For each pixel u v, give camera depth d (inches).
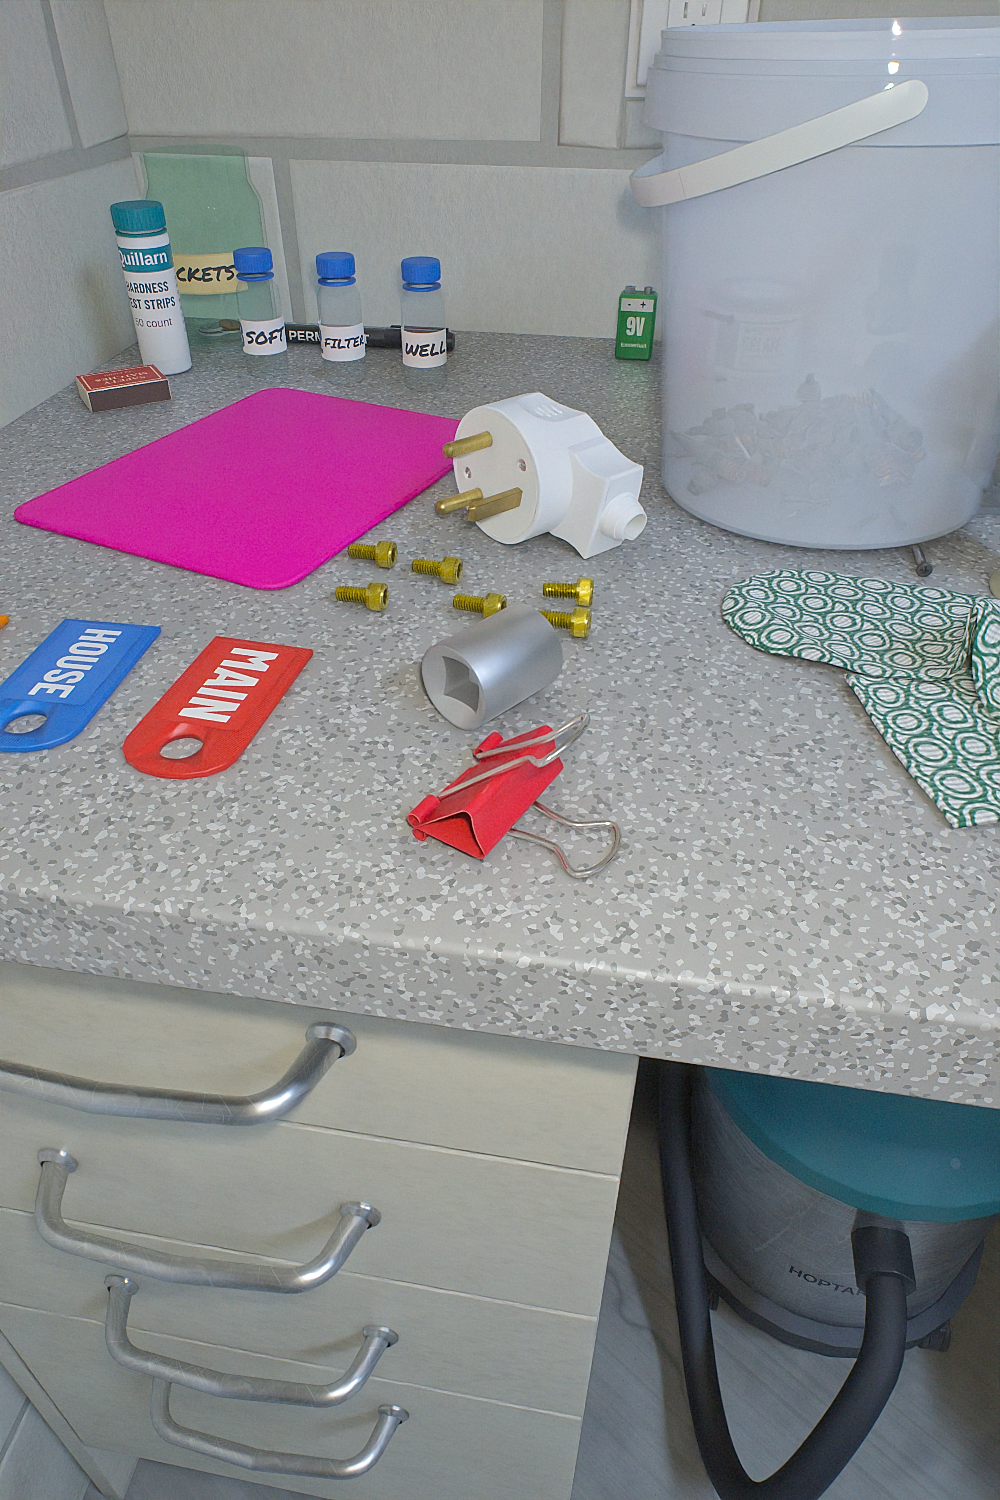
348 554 18.38
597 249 29.26
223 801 13.20
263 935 11.65
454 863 12.28
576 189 28.40
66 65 26.32
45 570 18.33
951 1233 32.77
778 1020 10.97
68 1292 24.16
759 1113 32.68
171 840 12.60
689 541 19.27
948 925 11.47
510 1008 11.68
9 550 18.96
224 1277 17.80
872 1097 30.79
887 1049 10.95
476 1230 18.55
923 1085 11.23
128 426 24.18
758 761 13.87
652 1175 45.86
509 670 13.89
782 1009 10.85
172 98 28.75
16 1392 30.77
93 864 12.26
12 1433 30.93
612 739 14.27
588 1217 17.52
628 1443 37.48
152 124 29.26
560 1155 16.43
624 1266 42.62
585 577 18.11
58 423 24.35
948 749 13.85
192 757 13.75
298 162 29.23
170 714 14.53
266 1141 17.86
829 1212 33.00
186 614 17.06
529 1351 21.53
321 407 24.88
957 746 13.90
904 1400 38.61
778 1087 32.65
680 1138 39.16
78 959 12.61
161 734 14.17
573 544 18.72
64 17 25.95
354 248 30.42
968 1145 30.77
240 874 12.12
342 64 27.51
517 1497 27.84
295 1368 24.65
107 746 14.14
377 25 26.82
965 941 11.28
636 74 26.55
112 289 29.55
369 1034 15.25
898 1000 10.63
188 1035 16.16
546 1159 16.58
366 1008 12.18
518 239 29.46
